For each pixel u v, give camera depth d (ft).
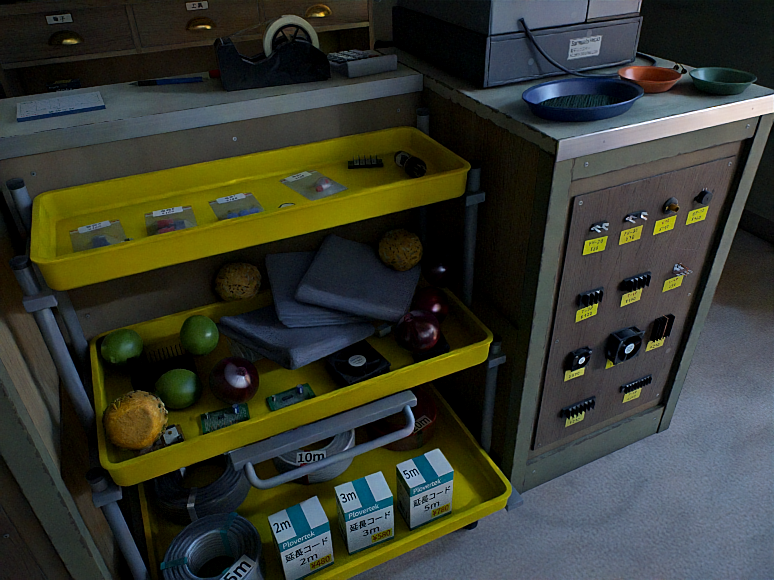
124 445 2.723
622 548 3.817
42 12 6.021
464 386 4.373
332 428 3.035
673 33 7.325
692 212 3.406
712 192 3.398
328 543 3.253
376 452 4.027
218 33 6.806
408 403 3.185
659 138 2.965
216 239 2.672
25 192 2.825
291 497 3.749
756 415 4.719
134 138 3.131
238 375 3.024
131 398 2.754
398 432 3.110
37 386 2.796
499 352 3.482
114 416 2.706
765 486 4.175
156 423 2.764
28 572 2.665
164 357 3.311
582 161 2.820
